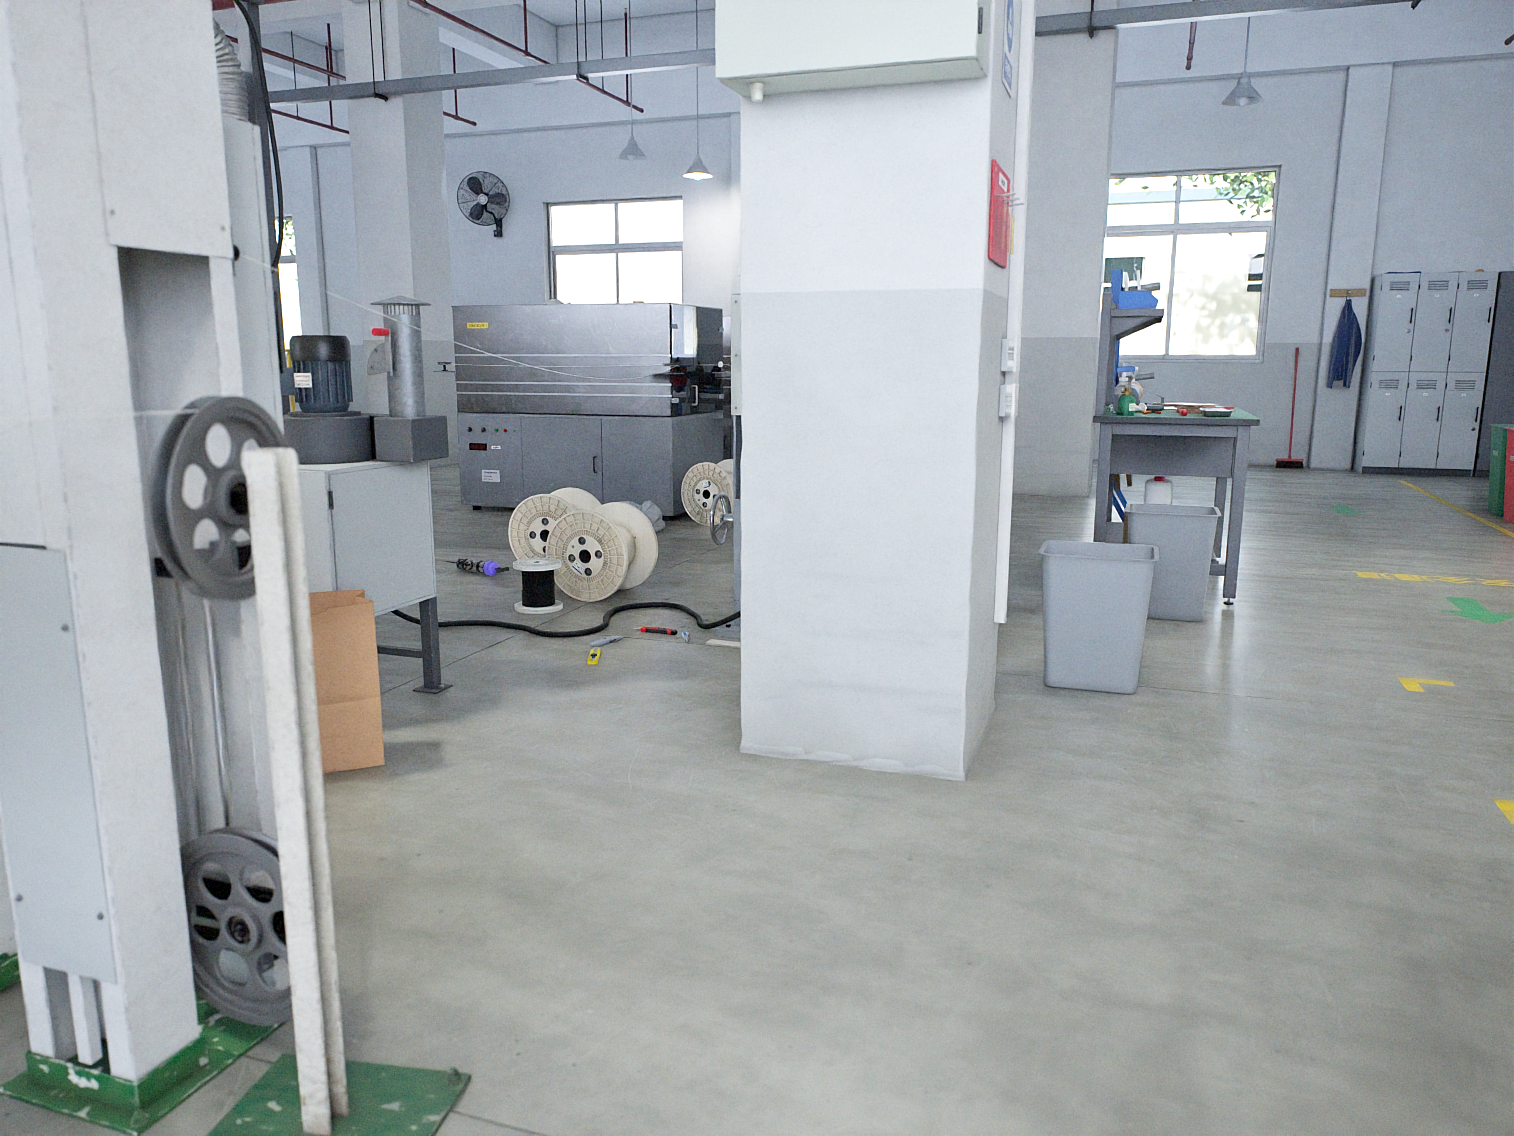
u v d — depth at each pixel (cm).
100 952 148.1
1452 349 969.4
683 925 203.1
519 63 1158.3
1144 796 263.5
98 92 135.5
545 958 191.8
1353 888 217.9
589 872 223.9
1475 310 958.4
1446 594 491.3
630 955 192.9
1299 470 1039.3
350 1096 154.4
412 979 185.2
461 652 390.7
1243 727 313.1
